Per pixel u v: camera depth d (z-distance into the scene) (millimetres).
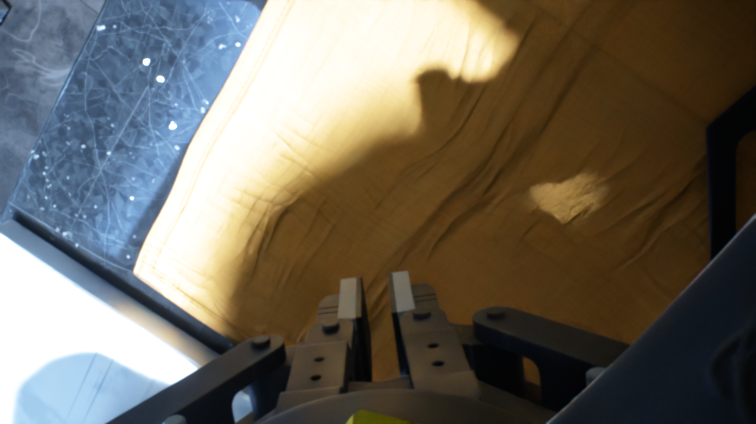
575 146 266
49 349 360
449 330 163
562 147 268
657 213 265
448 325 178
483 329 175
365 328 210
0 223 365
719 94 244
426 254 299
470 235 291
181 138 316
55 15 1336
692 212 261
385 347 321
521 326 170
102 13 307
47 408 376
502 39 261
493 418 94
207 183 319
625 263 275
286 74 290
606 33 249
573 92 260
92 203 343
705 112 248
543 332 165
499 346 171
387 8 269
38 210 354
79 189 342
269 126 300
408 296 205
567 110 262
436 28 266
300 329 329
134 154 326
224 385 169
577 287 285
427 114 279
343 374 151
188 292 343
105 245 349
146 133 320
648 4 242
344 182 299
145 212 335
